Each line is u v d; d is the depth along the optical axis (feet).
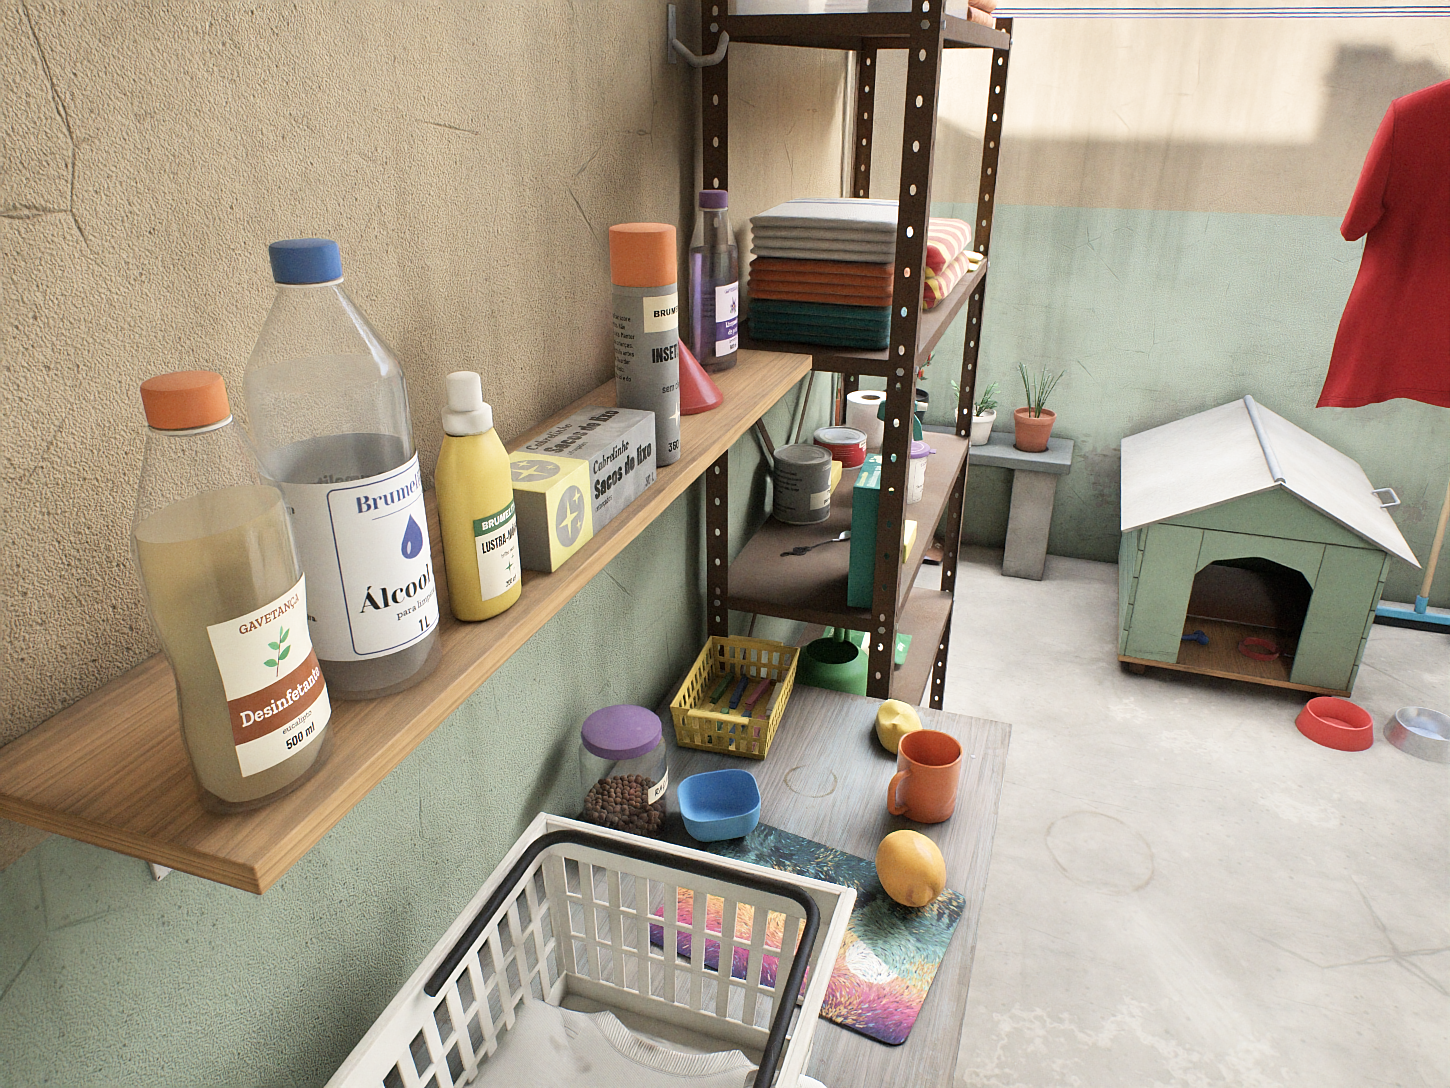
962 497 7.845
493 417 3.259
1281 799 8.385
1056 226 11.143
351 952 2.933
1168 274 10.961
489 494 2.160
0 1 1.664
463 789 3.401
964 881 3.898
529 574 2.465
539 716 3.856
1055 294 11.420
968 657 10.421
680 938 3.629
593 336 3.847
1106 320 11.350
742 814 4.197
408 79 2.645
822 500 6.130
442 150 2.821
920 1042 3.252
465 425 2.107
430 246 2.829
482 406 2.144
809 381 6.816
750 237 5.429
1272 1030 6.367
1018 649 10.564
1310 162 10.143
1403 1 9.417
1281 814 8.216
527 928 3.160
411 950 3.234
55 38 1.758
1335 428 11.008
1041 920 7.194
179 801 1.700
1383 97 9.746
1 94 1.686
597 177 3.702
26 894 1.930
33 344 1.796
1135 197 10.778
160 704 1.960
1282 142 10.155
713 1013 3.353
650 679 4.921
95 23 1.823
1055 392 11.840
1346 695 9.469
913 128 4.131
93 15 1.817
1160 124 10.442
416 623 1.965
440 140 2.806
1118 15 10.195
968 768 4.529
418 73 2.679
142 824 1.648
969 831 4.154
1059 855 7.790
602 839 3.091
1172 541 9.446
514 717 3.670
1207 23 9.977
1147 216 10.810
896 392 4.585
